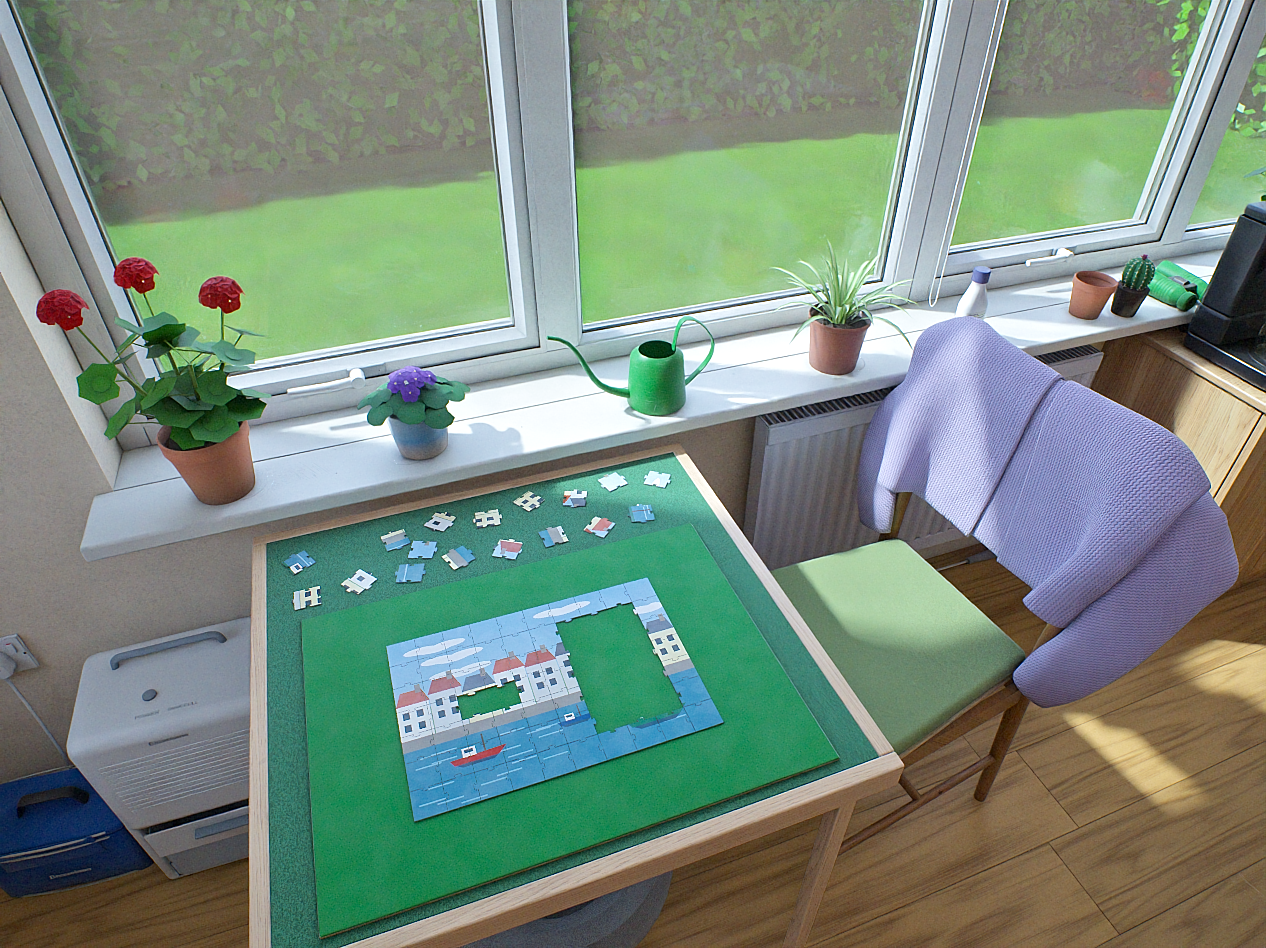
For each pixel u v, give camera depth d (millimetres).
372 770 918
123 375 1070
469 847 845
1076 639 1188
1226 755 1682
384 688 1010
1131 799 1607
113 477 1267
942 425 1383
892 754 936
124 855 1459
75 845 1395
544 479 1356
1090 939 1394
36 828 1403
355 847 845
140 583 1372
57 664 1410
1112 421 1101
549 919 1394
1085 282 1710
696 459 1659
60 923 1421
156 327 1091
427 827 863
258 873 826
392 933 780
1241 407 1608
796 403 1468
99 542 1153
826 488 1730
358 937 777
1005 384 1250
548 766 920
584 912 1329
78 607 1356
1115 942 1389
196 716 1249
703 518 1275
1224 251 1591
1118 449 1083
